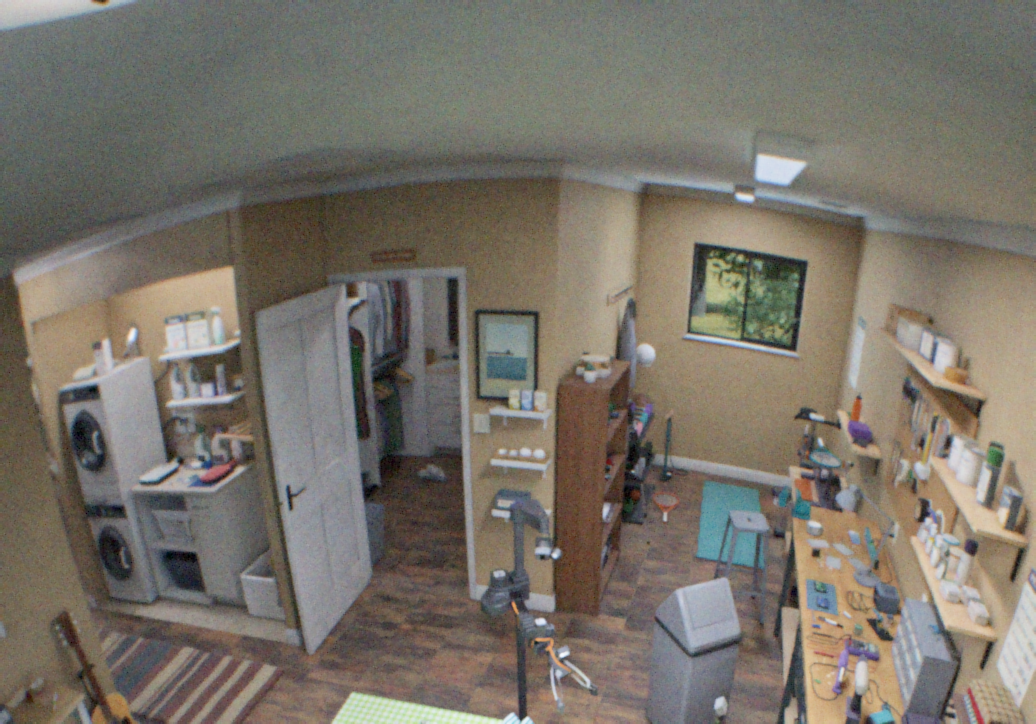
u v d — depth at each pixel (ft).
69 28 0.911
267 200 9.599
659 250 19.269
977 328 8.018
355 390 14.216
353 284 17.056
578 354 14.218
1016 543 6.377
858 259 17.825
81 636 9.400
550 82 3.285
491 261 11.542
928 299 10.484
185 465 14.478
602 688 13.735
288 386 11.350
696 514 20.393
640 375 21.807
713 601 11.280
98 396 12.088
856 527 13.261
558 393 13.166
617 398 15.288
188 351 12.794
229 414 14.408
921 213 9.092
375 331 18.340
